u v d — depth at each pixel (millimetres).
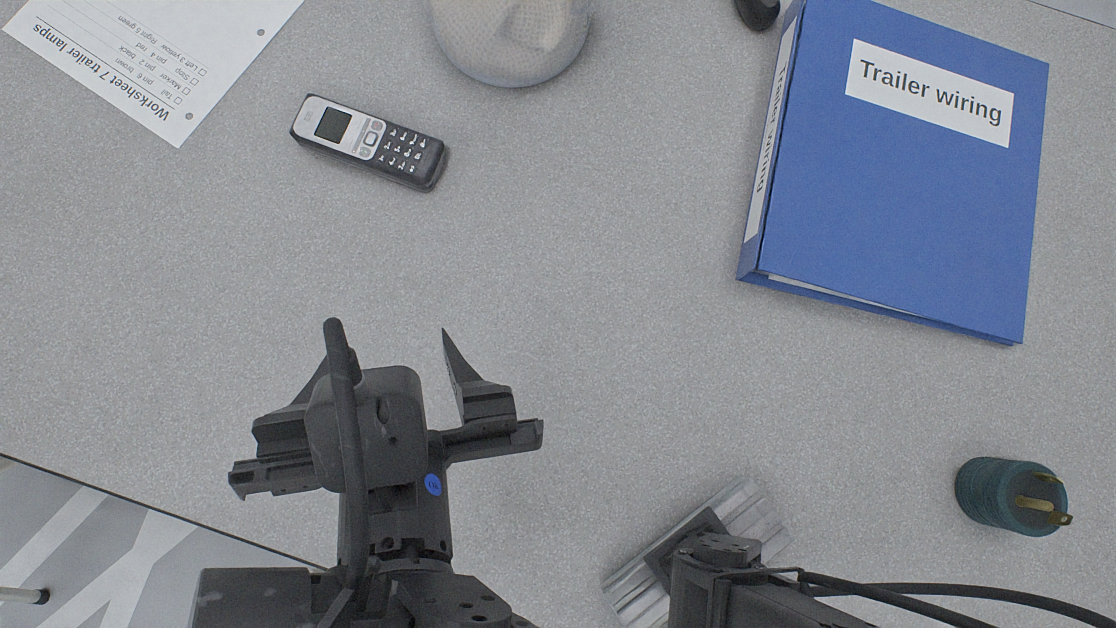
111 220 559
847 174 551
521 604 515
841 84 564
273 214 566
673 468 540
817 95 558
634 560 518
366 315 553
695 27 617
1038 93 601
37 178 563
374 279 559
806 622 299
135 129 575
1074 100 620
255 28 597
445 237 568
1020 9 636
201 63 588
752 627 326
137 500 517
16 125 571
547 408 545
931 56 585
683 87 605
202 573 242
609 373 553
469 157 583
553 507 530
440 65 599
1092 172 607
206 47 591
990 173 578
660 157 591
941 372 565
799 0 581
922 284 548
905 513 541
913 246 552
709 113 601
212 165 572
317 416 248
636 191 584
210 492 521
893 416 556
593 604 518
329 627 224
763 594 339
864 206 549
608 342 557
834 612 320
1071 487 551
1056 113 617
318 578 266
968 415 559
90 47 586
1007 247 569
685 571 378
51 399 529
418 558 293
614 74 605
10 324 539
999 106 591
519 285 563
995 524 517
